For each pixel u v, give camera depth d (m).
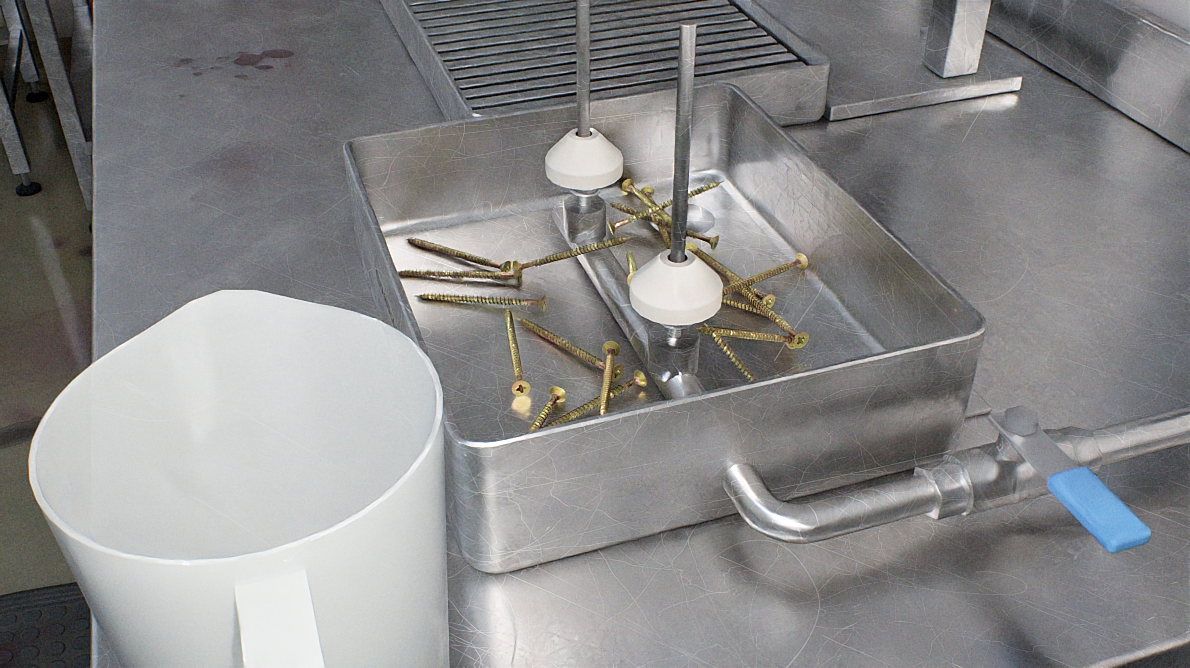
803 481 0.517
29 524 1.719
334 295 0.662
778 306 0.629
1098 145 0.805
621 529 0.496
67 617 1.571
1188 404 0.579
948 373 0.508
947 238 0.707
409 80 0.900
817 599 0.480
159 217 0.733
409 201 0.689
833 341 0.603
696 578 0.489
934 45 0.868
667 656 0.457
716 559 0.498
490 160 0.691
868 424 0.510
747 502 0.481
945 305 0.534
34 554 1.670
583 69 0.594
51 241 2.363
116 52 0.947
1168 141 0.809
